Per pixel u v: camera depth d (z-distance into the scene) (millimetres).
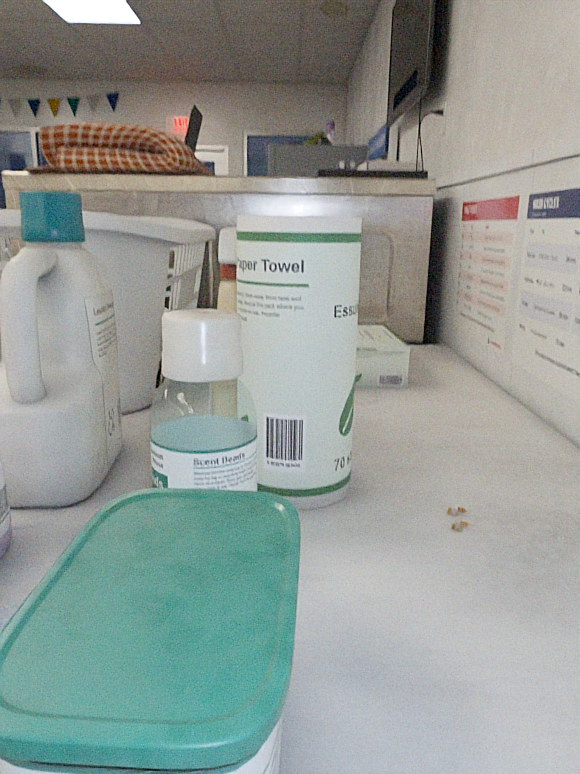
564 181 845
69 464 591
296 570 278
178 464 453
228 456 456
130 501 348
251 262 561
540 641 418
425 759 324
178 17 4528
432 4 2262
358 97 5381
